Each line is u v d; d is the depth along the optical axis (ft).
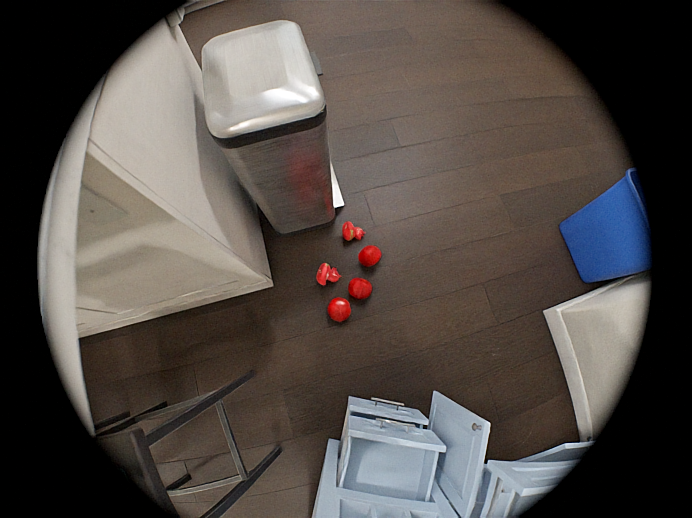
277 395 3.206
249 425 3.111
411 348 3.344
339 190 3.755
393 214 3.813
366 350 3.341
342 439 2.674
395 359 3.311
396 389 3.220
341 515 1.739
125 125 1.121
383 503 1.794
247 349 3.347
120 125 1.079
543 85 4.540
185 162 1.760
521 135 4.192
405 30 4.877
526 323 3.407
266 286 3.465
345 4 5.138
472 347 3.339
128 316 3.096
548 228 3.757
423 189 3.915
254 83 1.771
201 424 3.105
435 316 3.444
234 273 2.687
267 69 1.806
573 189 3.935
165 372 3.263
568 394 3.153
